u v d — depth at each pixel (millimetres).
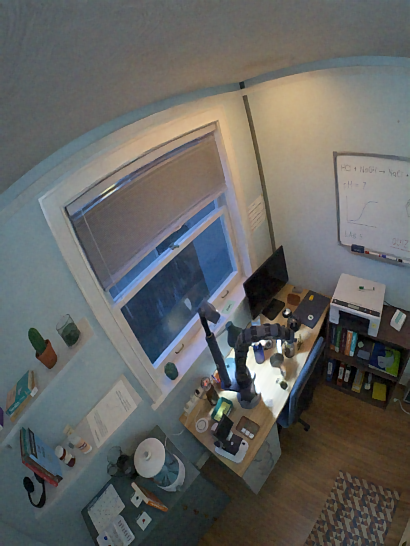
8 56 95
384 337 1270
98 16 158
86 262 892
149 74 518
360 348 1663
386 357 1465
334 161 1251
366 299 1368
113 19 184
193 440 1672
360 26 352
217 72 846
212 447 1251
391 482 1075
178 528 1004
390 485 1060
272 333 1030
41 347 673
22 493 604
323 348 1349
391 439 1328
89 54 237
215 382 1490
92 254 940
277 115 1361
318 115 1170
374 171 1092
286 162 1523
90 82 347
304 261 1880
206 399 1523
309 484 1408
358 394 1707
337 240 1550
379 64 718
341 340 1654
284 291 2056
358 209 1301
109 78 391
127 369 1136
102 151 846
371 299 1349
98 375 1004
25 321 694
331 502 1217
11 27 63
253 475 1274
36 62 153
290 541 1114
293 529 1180
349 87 930
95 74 325
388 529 806
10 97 167
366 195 1211
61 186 731
